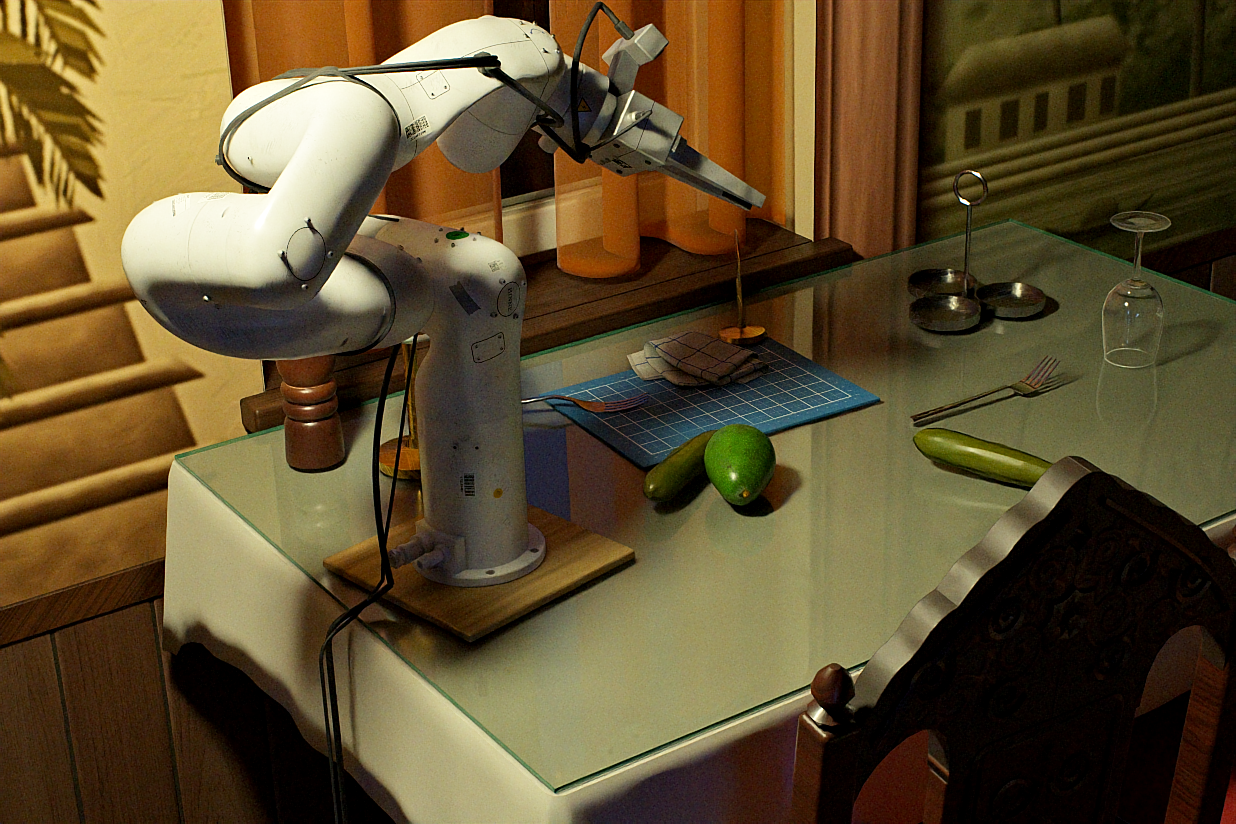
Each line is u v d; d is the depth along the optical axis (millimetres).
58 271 2062
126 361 2137
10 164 1998
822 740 1410
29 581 2159
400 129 1588
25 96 1983
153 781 2329
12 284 2039
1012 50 2710
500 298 1762
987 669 1473
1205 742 1677
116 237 2085
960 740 1494
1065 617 1488
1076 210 2884
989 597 1432
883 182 2658
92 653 2229
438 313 1762
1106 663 1544
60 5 1973
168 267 1531
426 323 1729
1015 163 2784
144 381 2157
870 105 2601
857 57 2562
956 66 2663
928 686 1441
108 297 2102
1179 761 1711
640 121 1822
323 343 1627
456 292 1749
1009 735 1523
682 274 2527
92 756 2272
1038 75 2753
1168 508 1502
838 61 2547
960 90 2681
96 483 2165
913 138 2662
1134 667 1570
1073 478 1434
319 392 2080
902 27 2588
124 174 2067
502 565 1873
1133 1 2808
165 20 2038
